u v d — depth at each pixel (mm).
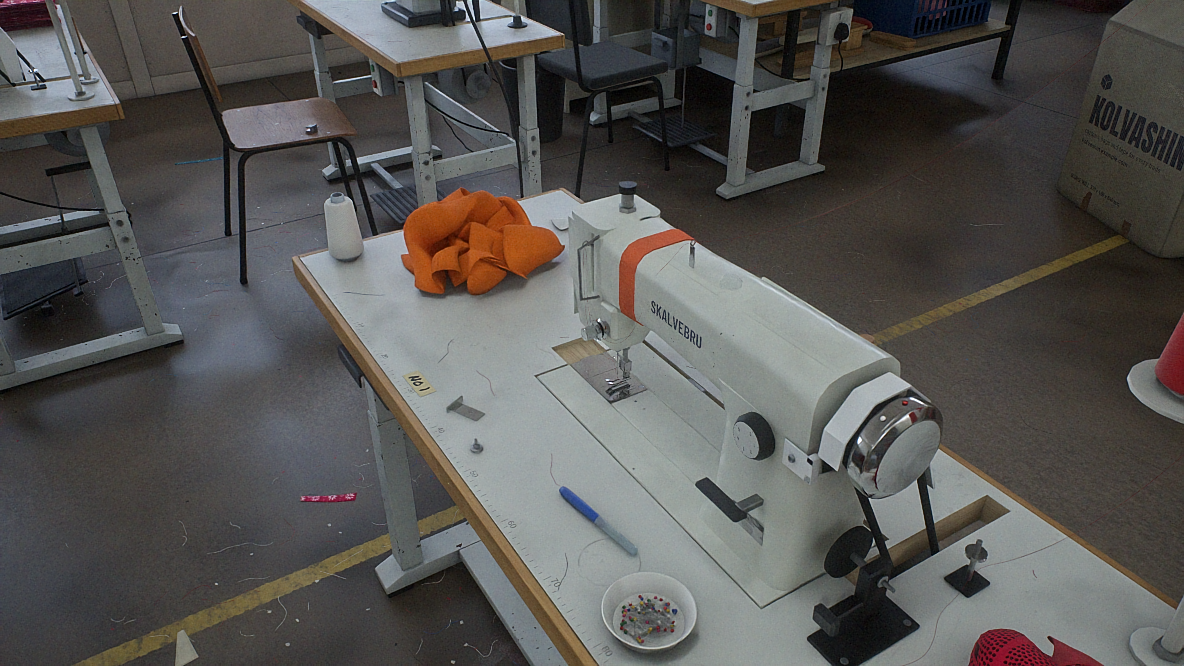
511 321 1389
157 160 3927
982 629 899
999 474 2186
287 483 2192
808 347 846
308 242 3263
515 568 973
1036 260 3073
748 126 3388
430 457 1148
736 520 894
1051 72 4762
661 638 889
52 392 2520
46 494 2176
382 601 1885
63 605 1895
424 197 2864
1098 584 946
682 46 3604
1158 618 910
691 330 953
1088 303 2836
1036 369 2546
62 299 2944
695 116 4314
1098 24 5505
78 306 2905
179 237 3307
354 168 2998
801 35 4004
